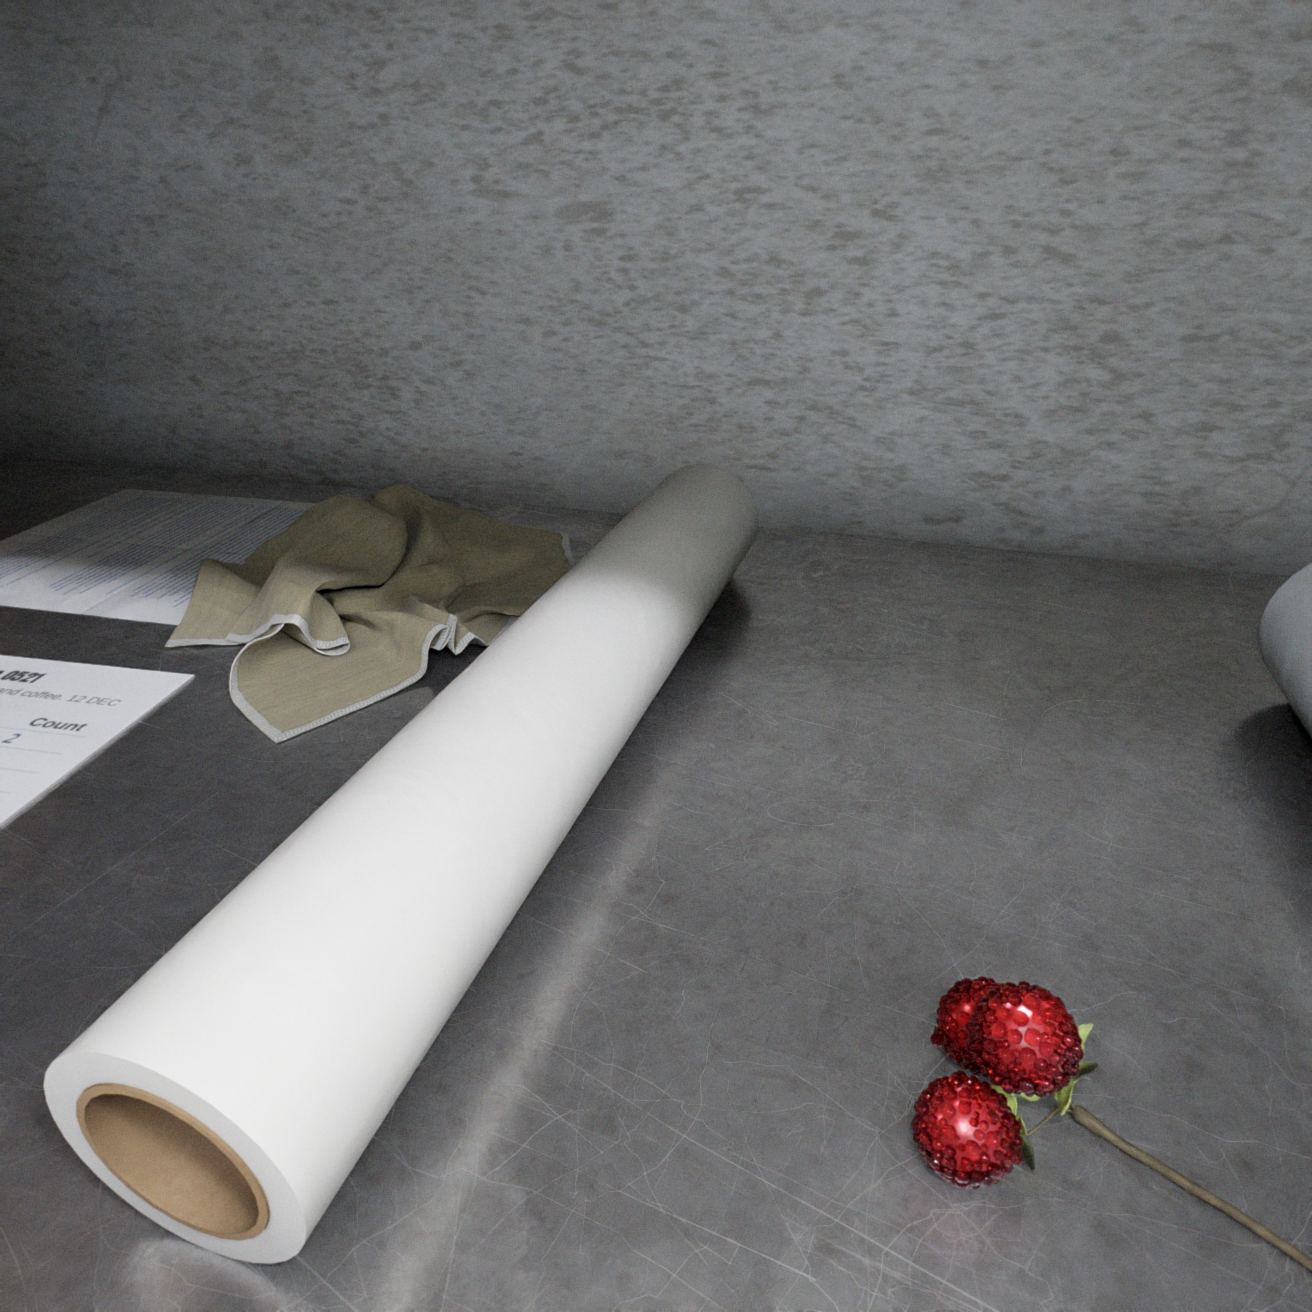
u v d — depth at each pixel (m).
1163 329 0.477
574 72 0.498
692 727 0.364
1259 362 0.472
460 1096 0.220
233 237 0.599
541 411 0.595
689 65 0.481
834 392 0.538
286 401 0.646
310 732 0.362
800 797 0.324
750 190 0.501
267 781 0.334
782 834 0.306
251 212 0.587
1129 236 0.462
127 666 0.411
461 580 0.473
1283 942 0.263
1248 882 0.284
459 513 0.515
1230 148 0.435
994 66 0.446
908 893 0.281
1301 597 0.347
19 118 0.602
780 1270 0.185
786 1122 0.214
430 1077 0.225
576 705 0.285
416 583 0.466
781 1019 0.240
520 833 0.244
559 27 0.490
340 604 0.442
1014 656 0.415
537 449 0.609
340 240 0.579
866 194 0.486
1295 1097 0.219
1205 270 0.460
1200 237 0.454
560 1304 0.180
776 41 0.466
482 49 0.506
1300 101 0.420
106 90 0.577
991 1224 0.193
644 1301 0.181
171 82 0.563
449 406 0.612
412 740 0.252
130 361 0.667
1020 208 0.470
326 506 0.491
